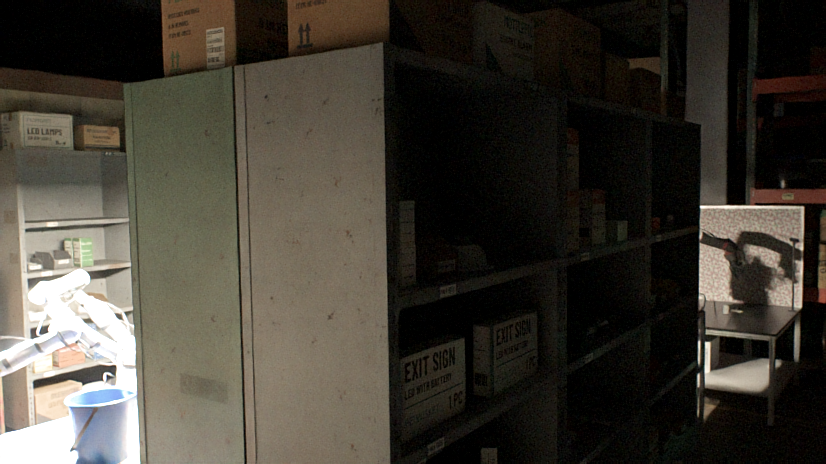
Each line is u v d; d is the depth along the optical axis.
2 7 11.158
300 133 1.584
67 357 5.299
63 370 5.239
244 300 1.725
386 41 1.520
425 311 2.400
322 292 1.576
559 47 2.269
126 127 1.960
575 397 3.020
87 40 10.391
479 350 1.961
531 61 2.119
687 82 6.811
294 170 1.602
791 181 6.695
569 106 2.673
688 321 3.778
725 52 6.597
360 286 1.512
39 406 5.139
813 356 6.775
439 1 1.683
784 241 6.182
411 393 1.638
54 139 5.193
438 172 2.444
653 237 3.038
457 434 1.722
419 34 1.613
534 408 2.300
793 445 4.827
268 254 1.669
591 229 2.582
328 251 1.558
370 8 1.538
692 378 3.785
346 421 1.560
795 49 14.465
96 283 5.912
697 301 3.717
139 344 1.991
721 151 6.672
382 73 1.438
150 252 1.937
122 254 5.819
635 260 3.000
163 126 1.868
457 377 1.806
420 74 1.841
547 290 2.247
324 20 1.612
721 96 6.641
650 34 13.151
